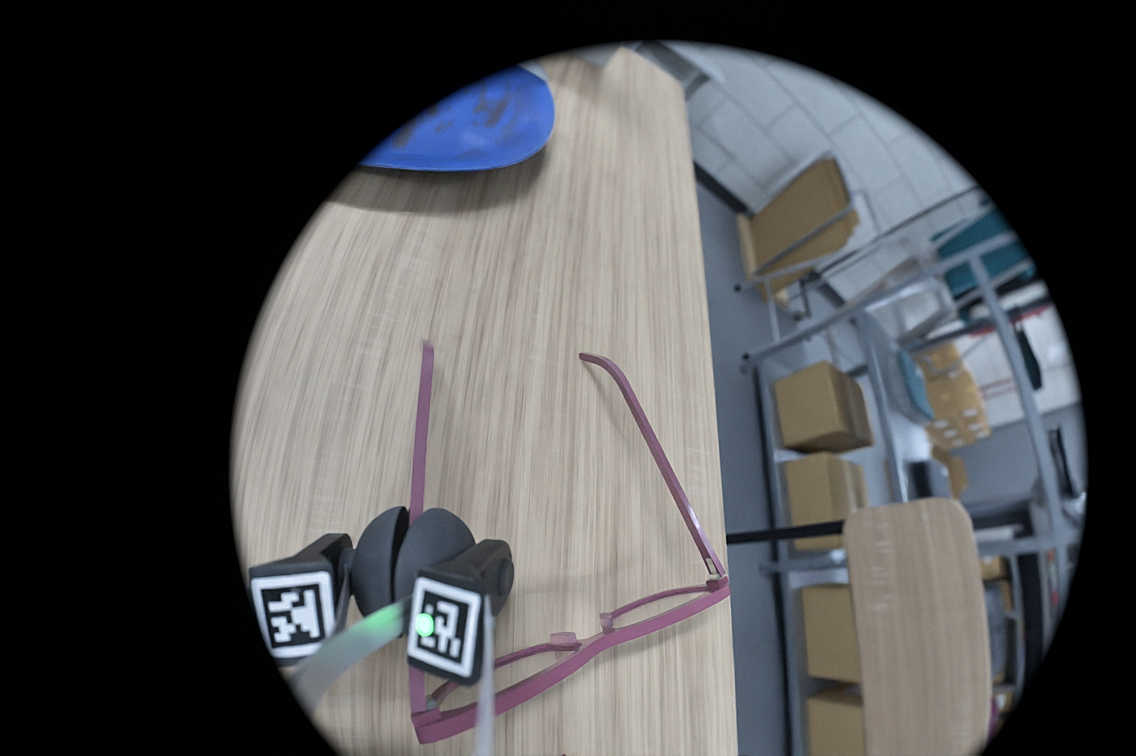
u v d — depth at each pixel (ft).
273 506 0.341
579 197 0.745
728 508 4.615
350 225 0.442
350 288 0.434
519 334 0.587
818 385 4.738
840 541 4.328
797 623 4.356
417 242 0.505
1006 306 6.416
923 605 1.319
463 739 0.409
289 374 0.373
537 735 0.466
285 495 0.352
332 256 0.422
